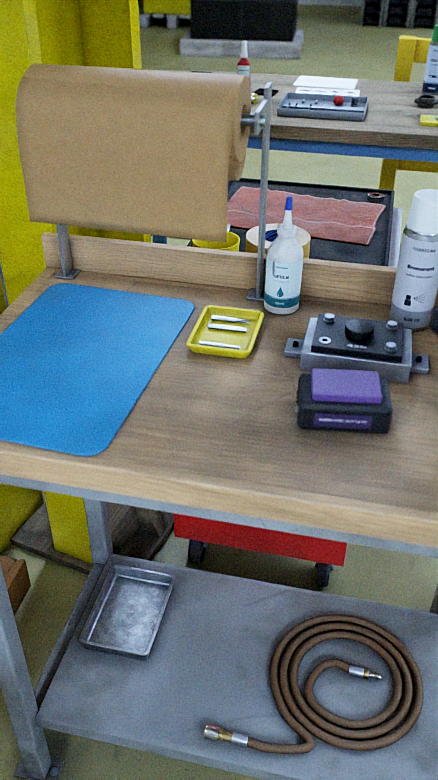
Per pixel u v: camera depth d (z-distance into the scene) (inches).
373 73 260.03
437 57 90.98
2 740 58.95
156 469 33.16
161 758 57.79
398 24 346.97
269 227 58.42
